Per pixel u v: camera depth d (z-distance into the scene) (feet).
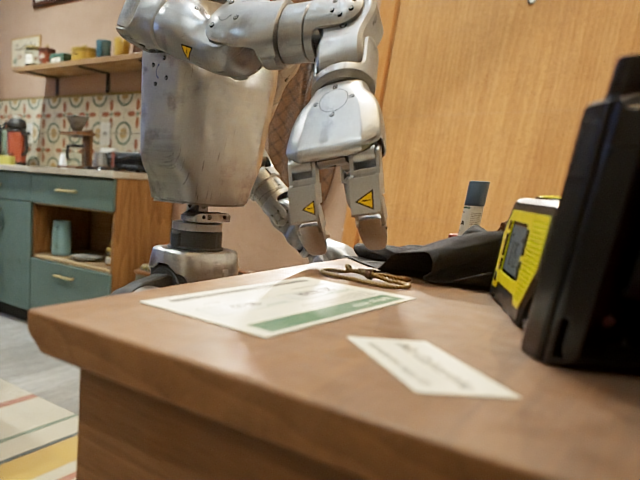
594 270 0.899
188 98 2.707
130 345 0.960
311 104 1.810
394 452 0.689
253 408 0.814
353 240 7.885
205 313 1.173
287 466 0.888
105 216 10.976
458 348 1.039
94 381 1.160
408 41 7.060
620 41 5.783
